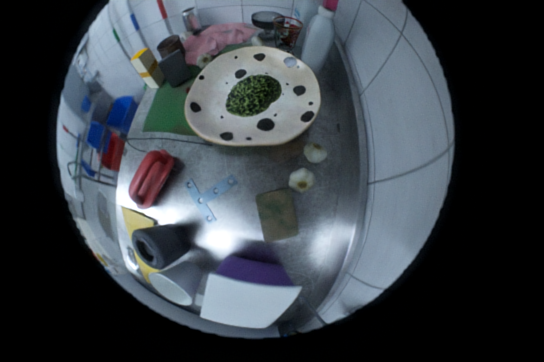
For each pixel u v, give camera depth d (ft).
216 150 1.033
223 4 1.381
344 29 1.053
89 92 3.053
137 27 1.319
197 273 0.630
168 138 1.054
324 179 0.954
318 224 0.846
